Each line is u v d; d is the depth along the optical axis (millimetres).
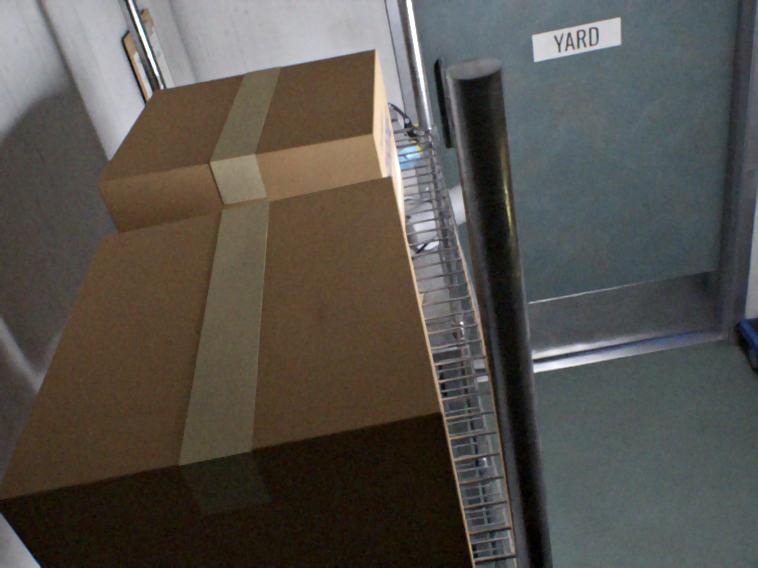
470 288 887
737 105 2265
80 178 1250
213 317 631
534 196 2435
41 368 1023
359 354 559
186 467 504
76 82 1303
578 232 2518
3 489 516
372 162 808
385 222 702
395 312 591
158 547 547
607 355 2779
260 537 550
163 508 525
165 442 523
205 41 2030
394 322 581
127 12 1127
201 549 552
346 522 548
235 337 603
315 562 571
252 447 504
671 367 2677
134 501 518
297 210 752
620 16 2129
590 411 2585
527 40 2154
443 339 1767
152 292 681
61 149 1201
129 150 877
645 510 2243
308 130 827
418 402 508
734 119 2289
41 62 1187
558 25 2134
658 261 2599
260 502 529
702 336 2766
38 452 539
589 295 2664
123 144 896
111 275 718
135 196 831
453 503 546
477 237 374
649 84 2244
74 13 1348
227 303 644
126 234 779
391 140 1012
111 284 705
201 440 518
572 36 2153
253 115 891
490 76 327
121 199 833
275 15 2002
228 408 538
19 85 1105
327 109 864
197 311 643
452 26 2121
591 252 2565
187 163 817
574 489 2347
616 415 2550
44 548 537
